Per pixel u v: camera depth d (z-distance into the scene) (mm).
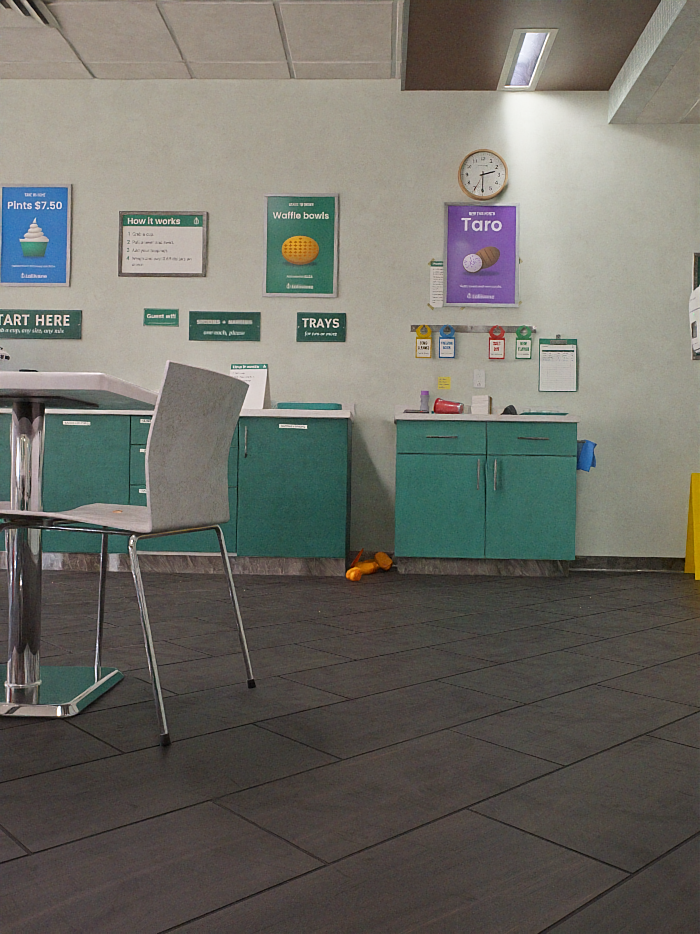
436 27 4304
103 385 1749
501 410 4853
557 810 1381
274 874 1144
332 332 5013
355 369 5021
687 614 3412
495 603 3618
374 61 4816
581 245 4977
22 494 2003
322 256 5022
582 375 4972
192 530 1985
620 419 4963
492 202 4982
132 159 5076
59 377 1746
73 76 5047
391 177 5019
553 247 4983
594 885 1129
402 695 2084
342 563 4487
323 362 5028
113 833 1264
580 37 4378
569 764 1605
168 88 5071
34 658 2020
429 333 4980
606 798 1436
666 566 4943
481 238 4989
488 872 1160
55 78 5077
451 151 5007
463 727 1828
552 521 4557
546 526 4558
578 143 4981
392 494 5009
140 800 1393
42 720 1826
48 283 5075
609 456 4964
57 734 1731
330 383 5026
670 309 4956
